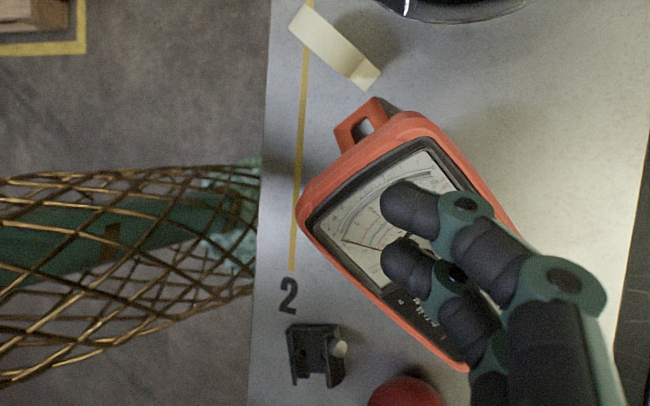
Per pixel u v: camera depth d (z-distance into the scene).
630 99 0.218
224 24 1.232
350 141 0.265
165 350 1.436
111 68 1.438
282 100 0.304
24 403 1.811
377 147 0.173
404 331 0.279
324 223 0.194
